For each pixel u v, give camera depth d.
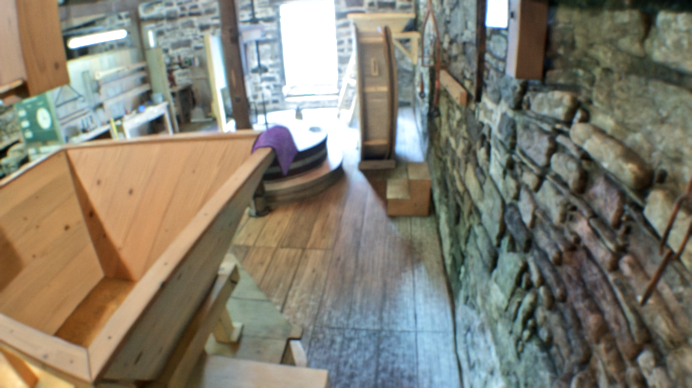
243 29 3.120
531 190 1.175
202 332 1.110
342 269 2.971
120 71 5.357
